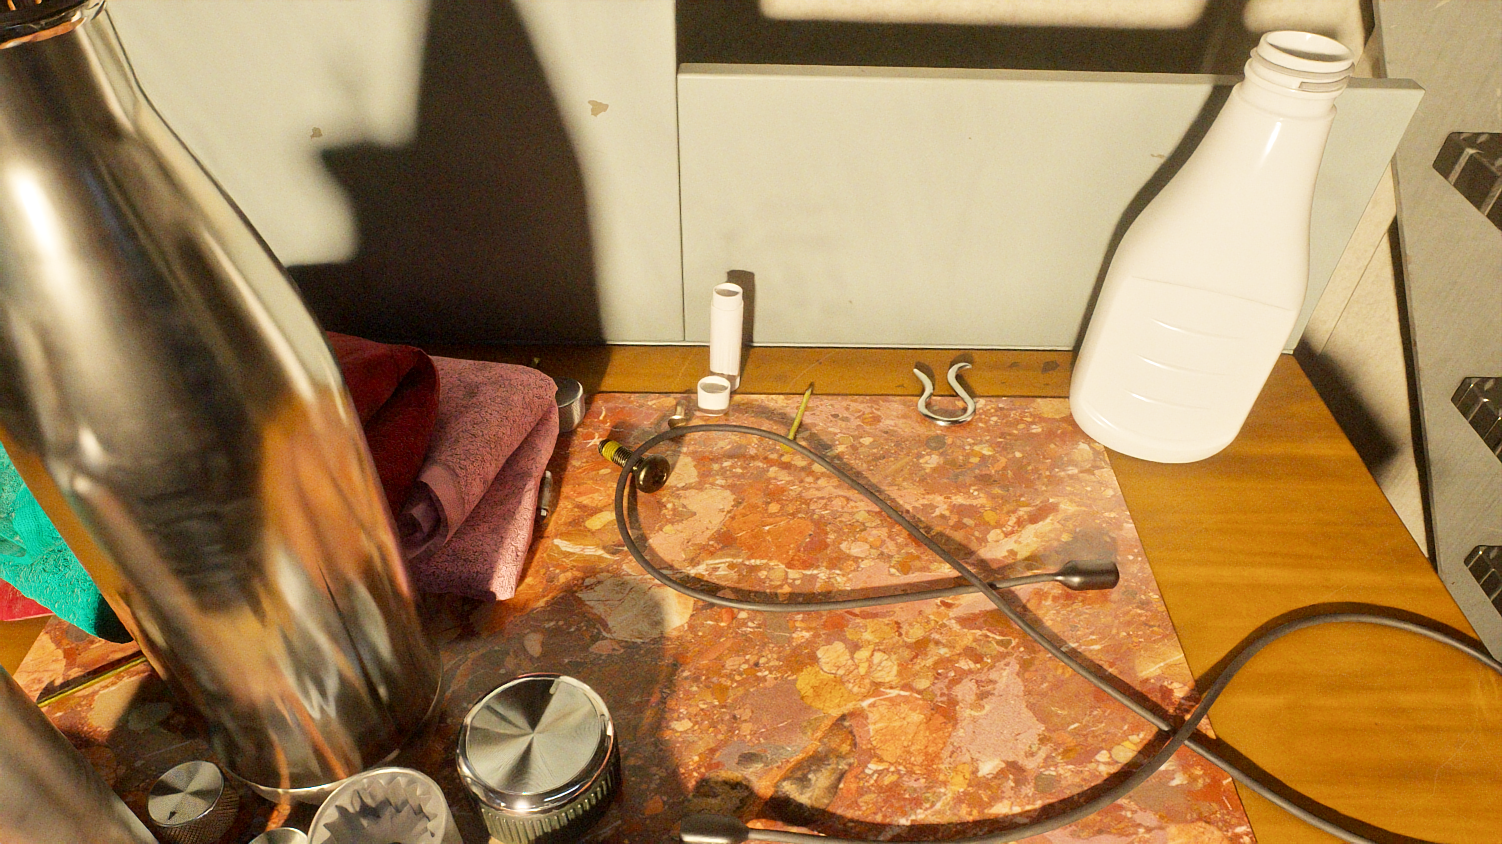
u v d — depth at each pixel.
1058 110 0.470
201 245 0.222
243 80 0.456
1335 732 0.391
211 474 0.238
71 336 0.212
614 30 0.442
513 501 0.440
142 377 0.221
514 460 0.460
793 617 0.424
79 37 0.192
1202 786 0.371
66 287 0.207
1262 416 0.530
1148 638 0.420
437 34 0.442
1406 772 0.379
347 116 0.468
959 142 0.481
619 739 0.380
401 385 0.443
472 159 0.485
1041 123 0.475
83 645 0.406
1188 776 0.374
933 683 0.402
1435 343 0.811
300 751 0.318
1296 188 0.395
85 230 0.205
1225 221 0.407
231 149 0.479
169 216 0.215
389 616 0.315
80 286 0.208
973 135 0.479
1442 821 0.365
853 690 0.399
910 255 0.526
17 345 0.213
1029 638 0.419
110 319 0.213
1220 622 0.429
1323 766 0.380
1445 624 0.431
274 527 0.258
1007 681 0.403
